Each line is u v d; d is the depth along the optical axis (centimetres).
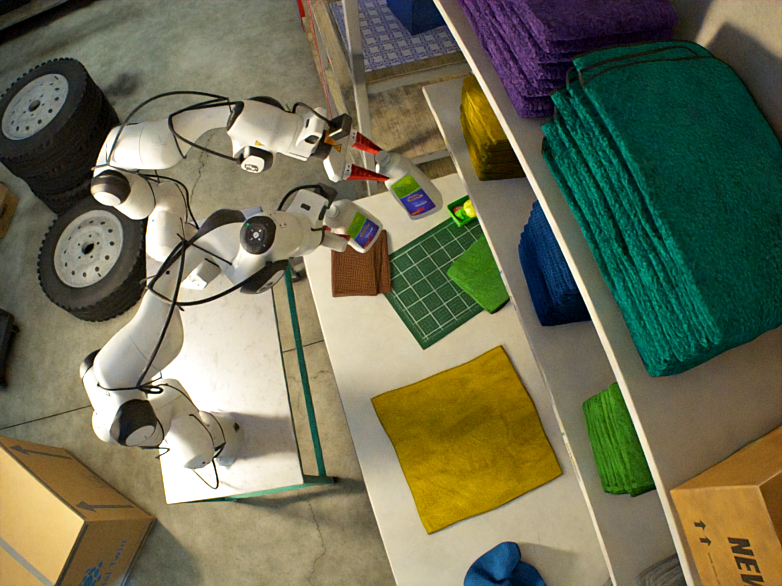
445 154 166.6
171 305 83.3
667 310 54.5
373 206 164.5
